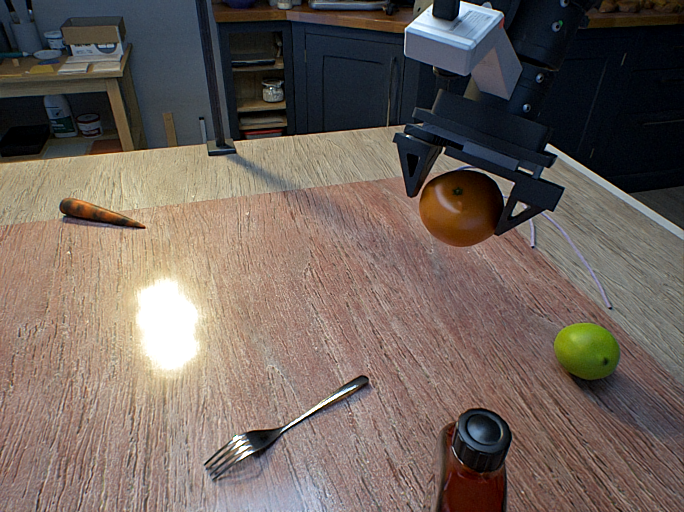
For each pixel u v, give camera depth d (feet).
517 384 1.896
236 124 7.716
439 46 0.760
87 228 2.737
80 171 3.309
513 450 1.666
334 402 1.814
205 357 1.982
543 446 1.680
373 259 2.543
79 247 2.588
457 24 0.767
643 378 1.930
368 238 2.700
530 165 1.136
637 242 2.716
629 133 8.217
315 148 3.677
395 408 1.797
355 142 3.780
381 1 6.947
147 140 8.191
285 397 1.829
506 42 0.904
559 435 1.716
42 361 1.951
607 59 7.292
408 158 1.329
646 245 2.694
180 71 7.716
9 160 6.659
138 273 2.417
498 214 1.286
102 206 2.940
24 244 2.602
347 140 3.809
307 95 7.558
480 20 0.769
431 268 2.488
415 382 1.896
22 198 3.002
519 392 1.865
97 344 2.030
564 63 7.173
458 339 2.086
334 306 2.243
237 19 6.797
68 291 2.299
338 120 7.590
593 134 8.029
